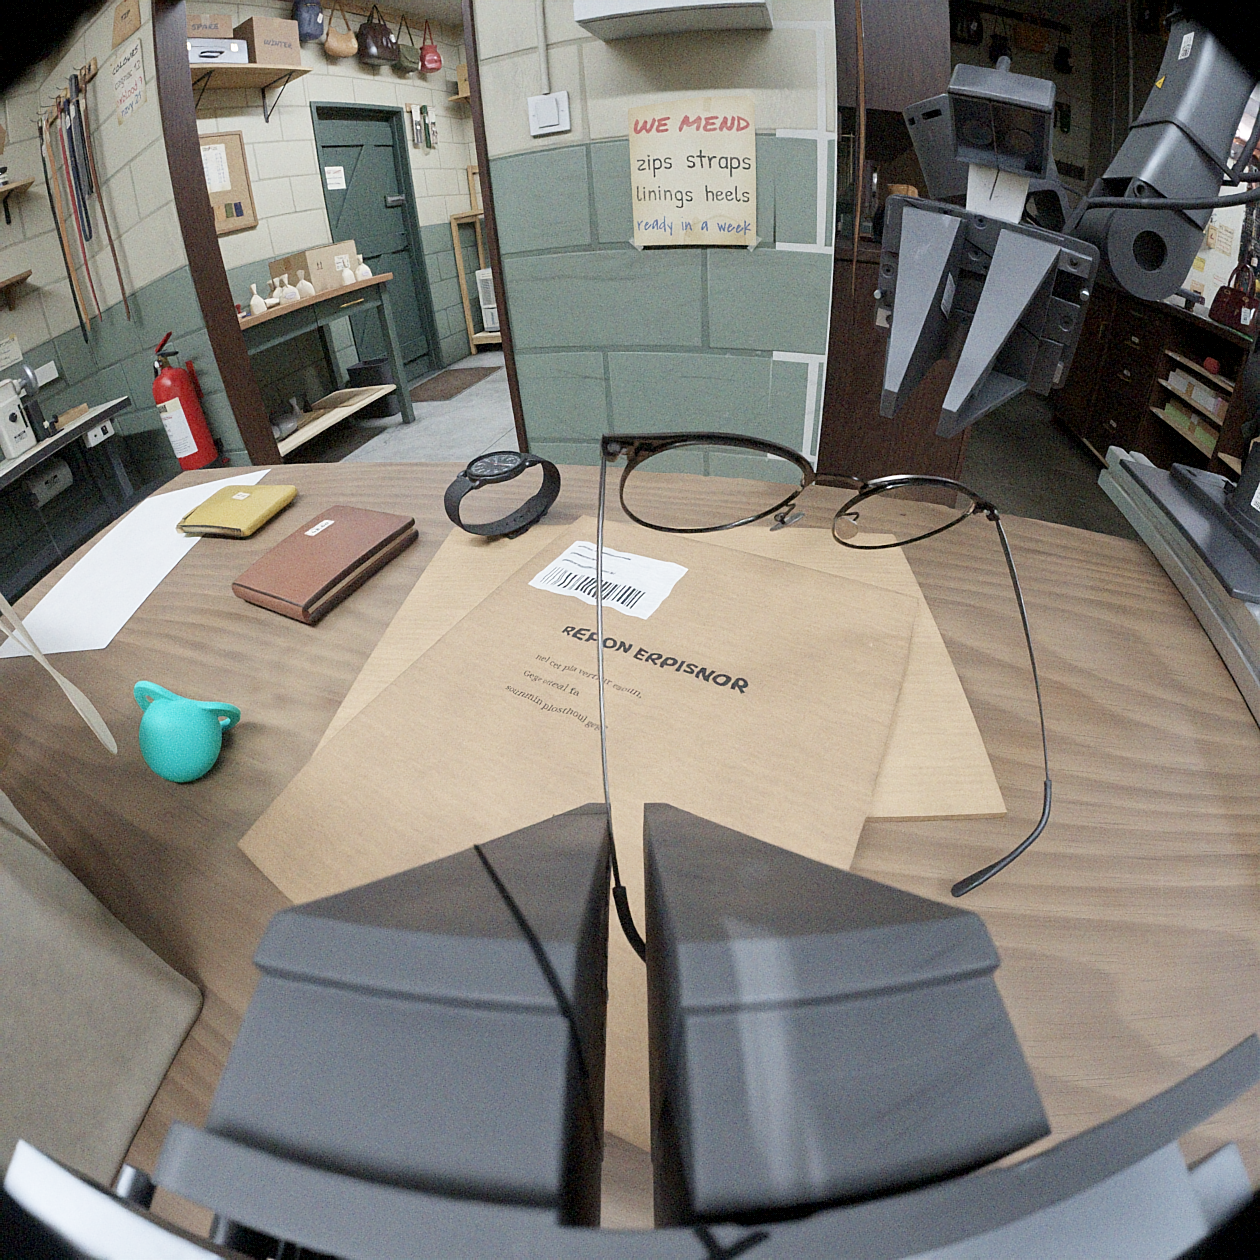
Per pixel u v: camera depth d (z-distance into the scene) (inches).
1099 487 81.75
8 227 35.86
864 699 9.28
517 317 45.14
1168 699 8.86
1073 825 7.26
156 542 17.19
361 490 18.09
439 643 11.05
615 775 8.47
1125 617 10.89
